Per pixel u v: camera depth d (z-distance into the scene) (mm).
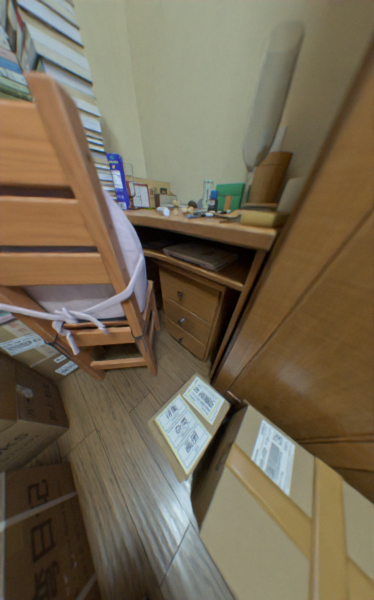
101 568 350
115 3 592
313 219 159
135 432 559
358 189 129
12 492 299
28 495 321
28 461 479
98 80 654
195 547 376
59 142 172
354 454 277
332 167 133
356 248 152
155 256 520
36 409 465
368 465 267
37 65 381
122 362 626
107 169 555
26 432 419
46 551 289
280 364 304
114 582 338
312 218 159
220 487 253
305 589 188
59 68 383
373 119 110
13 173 195
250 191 544
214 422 430
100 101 687
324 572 196
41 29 342
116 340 499
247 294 332
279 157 442
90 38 589
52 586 266
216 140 616
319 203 150
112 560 359
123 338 495
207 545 210
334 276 175
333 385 245
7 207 219
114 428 567
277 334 273
